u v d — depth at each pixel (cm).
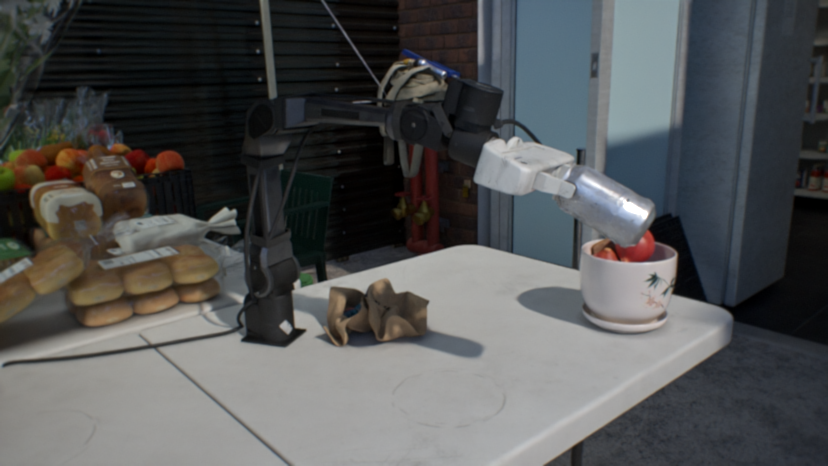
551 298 134.1
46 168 175.0
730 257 313.2
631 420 223.9
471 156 86.4
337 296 119.2
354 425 87.3
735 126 300.0
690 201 323.1
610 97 246.6
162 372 104.3
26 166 166.4
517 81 367.2
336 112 96.6
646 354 107.0
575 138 345.1
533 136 96.7
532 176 77.1
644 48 260.4
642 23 255.7
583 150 253.4
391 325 112.3
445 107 87.5
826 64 531.5
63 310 133.3
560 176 88.2
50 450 83.0
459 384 98.1
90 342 118.1
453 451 80.9
